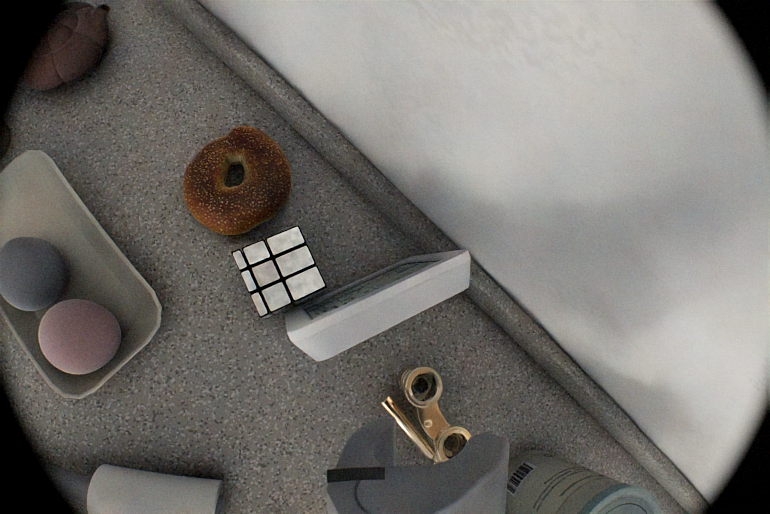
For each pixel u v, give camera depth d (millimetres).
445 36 179
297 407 318
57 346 226
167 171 326
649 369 273
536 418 374
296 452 311
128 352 276
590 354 325
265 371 317
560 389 388
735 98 107
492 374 371
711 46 101
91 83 320
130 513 226
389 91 245
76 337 232
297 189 354
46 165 283
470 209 286
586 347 321
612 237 203
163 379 294
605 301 252
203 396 300
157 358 296
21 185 281
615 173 170
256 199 313
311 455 313
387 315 230
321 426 320
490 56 171
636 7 111
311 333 213
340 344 220
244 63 325
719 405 235
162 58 343
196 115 342
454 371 361
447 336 366
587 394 353
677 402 276
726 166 127
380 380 341
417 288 237
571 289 271
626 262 209
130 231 308
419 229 338
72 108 311
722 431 254
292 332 215
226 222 307
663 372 261
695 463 329
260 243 281
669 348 236
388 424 246
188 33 354
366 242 362
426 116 238
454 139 236
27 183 284
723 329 186
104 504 222
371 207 370
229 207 305
